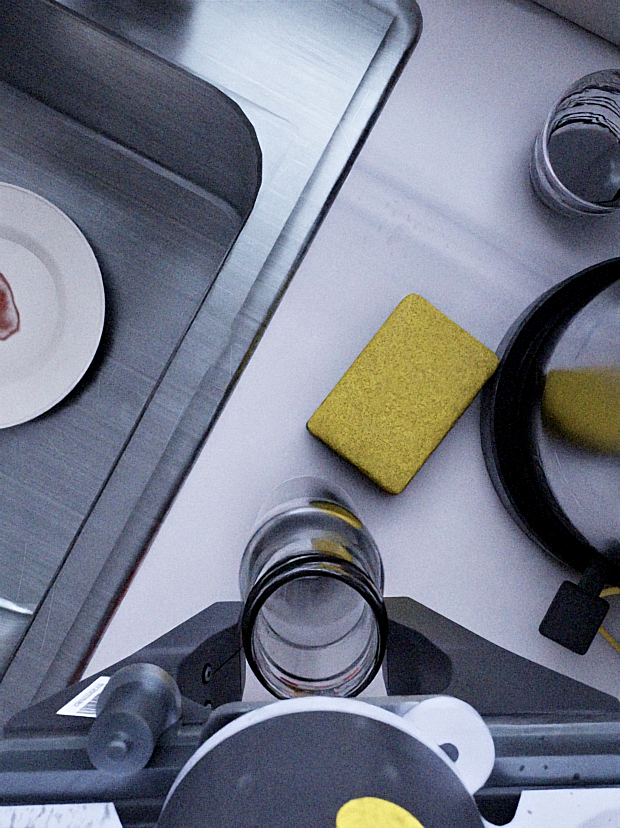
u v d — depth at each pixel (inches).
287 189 14.96
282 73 14.98
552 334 13.37
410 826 3.36
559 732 5.42
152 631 14.94
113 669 6.62
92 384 21.65
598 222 15.12
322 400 15.02
